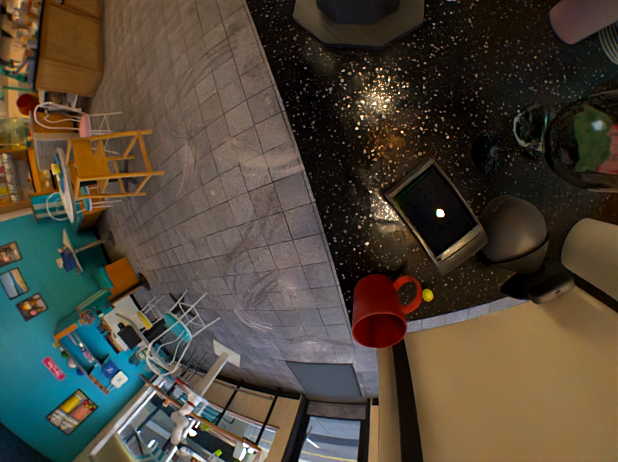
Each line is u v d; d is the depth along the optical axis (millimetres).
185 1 719
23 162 1067
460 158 196
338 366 1549
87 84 1136
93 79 1142
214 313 1793
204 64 920
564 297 183
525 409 99
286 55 208
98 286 2246
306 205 1095
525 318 217
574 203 135
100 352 1878
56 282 1527
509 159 168
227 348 2010
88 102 1437
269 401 1988
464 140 185
